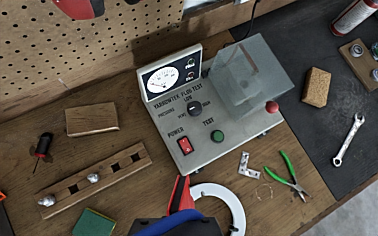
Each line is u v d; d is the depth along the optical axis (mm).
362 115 727
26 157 578
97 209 568
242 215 572
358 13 696
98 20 407
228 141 579
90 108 590
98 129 579
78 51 453
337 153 684
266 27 767
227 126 589
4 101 514
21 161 574
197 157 560
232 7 637
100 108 593
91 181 536
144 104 649
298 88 724
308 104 714
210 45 723
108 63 582
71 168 584
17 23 335
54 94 586
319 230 1515
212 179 620
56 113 613
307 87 702
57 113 614
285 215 620
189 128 575
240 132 589
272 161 653
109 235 539
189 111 574
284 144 671
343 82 750
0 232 526
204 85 610
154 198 590
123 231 563
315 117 705
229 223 597
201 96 601
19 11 321
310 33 784
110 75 639
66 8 240
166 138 563
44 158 582
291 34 773
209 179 619
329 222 1536
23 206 550
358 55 757
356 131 710
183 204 236
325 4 823
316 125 699
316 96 690
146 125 635
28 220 544
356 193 660
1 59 379
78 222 535
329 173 666
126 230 564
